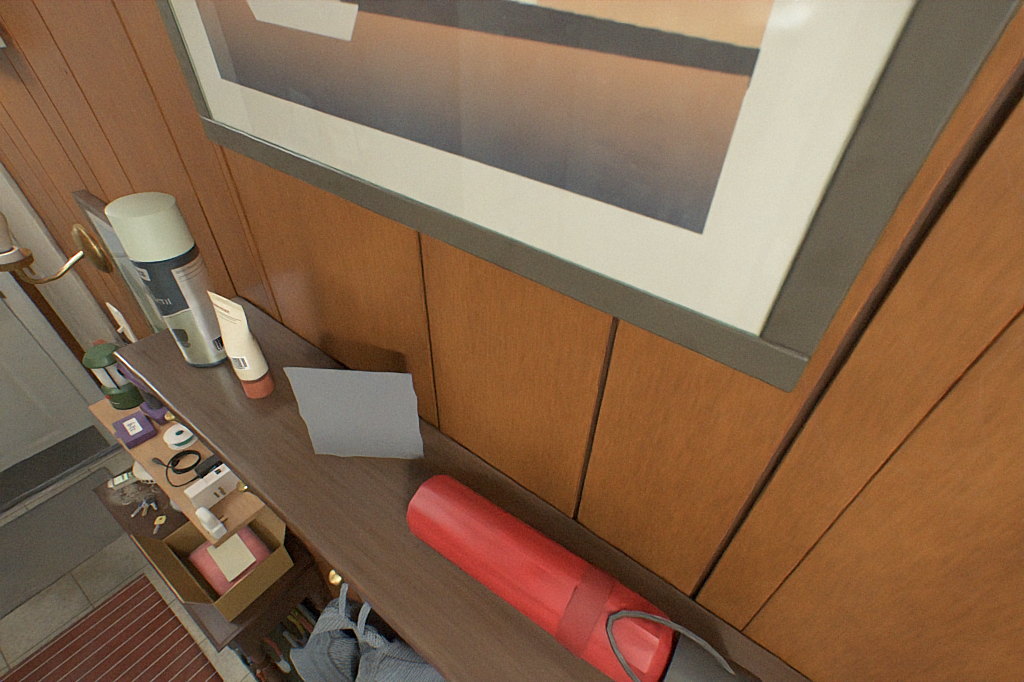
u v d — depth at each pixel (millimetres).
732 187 176
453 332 364
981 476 193
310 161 328
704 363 243
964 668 242
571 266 237
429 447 439
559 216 229
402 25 229
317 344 538
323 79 282
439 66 228
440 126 246
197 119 443
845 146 150
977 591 218
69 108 639
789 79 150
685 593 352
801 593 282
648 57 171
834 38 140
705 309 207
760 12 147
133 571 2011
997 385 174
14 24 597
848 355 200
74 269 1257
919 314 177
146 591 1948
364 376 362
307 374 362
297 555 1282
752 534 282
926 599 235
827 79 145
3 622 1872
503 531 327
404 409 381
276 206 435
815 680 313
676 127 177
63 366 2134
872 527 232
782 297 182
